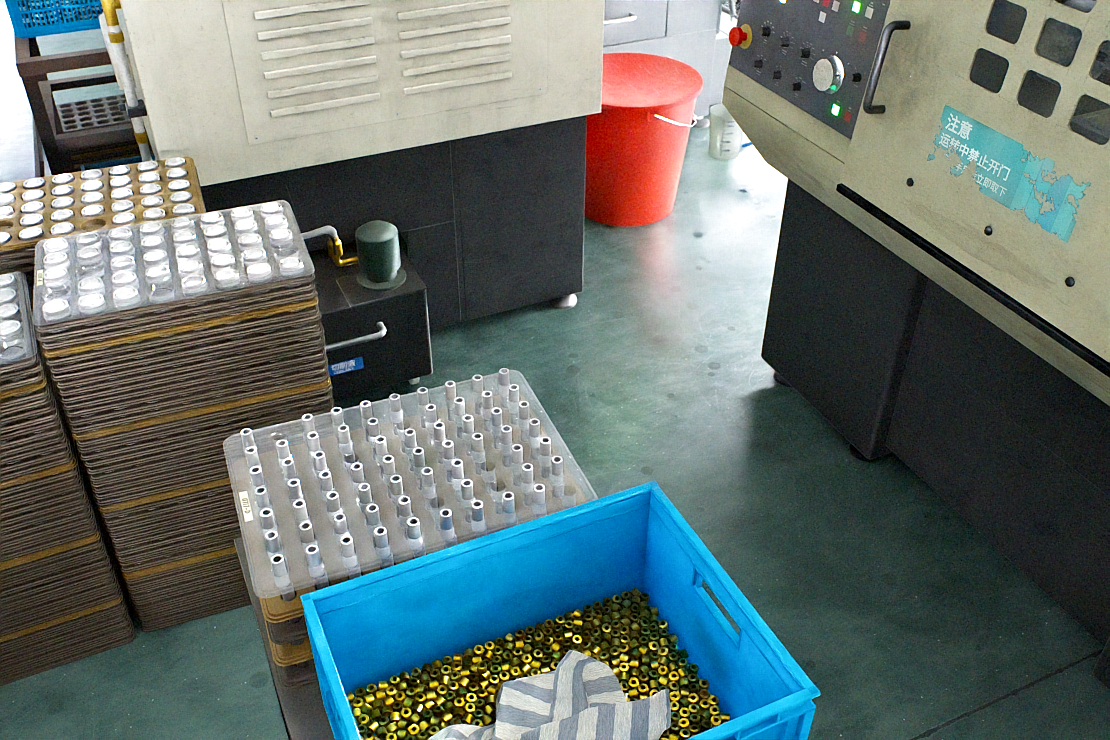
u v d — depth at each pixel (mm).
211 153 2360
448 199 2722
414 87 2471
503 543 1168
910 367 2315
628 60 3509
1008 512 2144
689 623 1221
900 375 2343
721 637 1148
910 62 1765
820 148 2046
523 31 2518
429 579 1148
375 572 1118
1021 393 2023
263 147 2404
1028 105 2066
